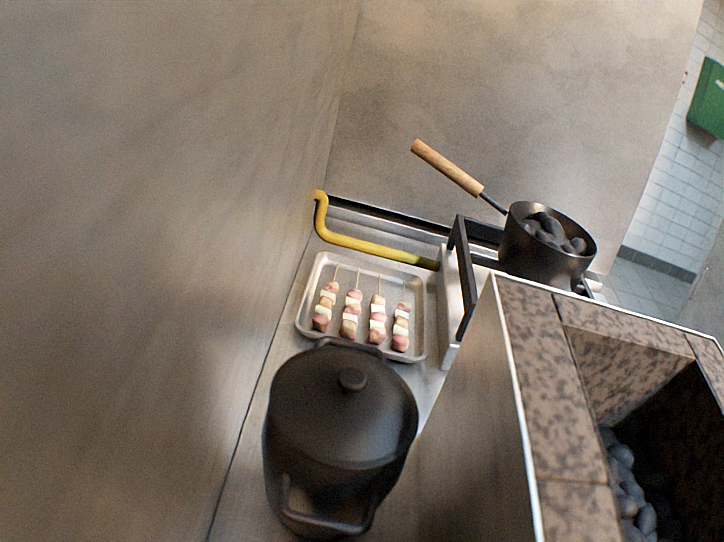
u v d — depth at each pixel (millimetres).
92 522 157
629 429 518
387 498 531
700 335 502
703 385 429
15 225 92
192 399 305
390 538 487
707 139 2629
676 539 356
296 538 463
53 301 117
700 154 2694
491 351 429
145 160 162
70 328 130
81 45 100
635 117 866
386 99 922
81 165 118
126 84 131
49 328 117
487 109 908
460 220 897
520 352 395
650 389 483
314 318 733
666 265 3154
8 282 93
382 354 541
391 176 1002
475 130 933
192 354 286
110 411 171
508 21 815
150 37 137
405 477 562
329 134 876
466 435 437
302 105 490
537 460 300
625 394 489
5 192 85
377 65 890
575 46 817
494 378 404
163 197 189
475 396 442
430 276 950
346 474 386
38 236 104
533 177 966
